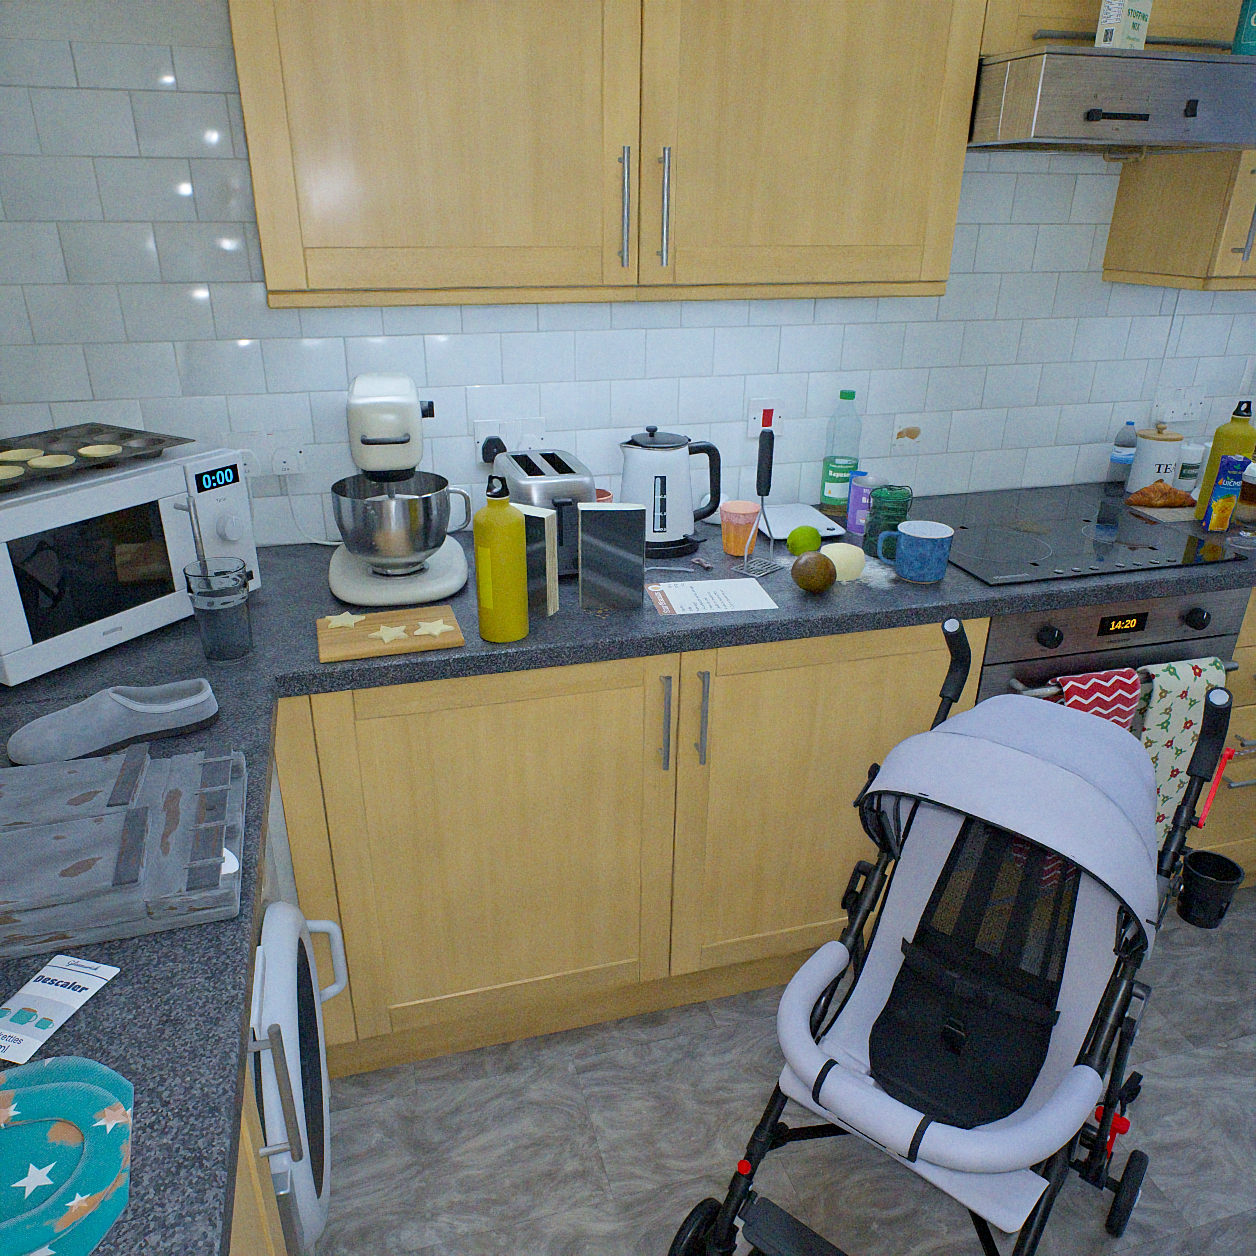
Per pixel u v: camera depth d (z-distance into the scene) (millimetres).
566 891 1768
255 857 1036
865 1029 1497
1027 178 2084
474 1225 1607
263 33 1365
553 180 1547
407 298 1556
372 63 1418
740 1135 1766
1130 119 1585
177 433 1829
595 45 1487
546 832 1704
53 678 1414
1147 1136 1771
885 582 1798
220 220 1711
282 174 1438
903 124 1661
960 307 2161
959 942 1501
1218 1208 1644
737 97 1572
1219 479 2047
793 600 1713
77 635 1427
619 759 1684
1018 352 2246
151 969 882
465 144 1492
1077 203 2138
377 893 1659
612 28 1480
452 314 1877
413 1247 1573
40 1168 696
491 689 1557
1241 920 2308
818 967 1425
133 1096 756
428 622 1577
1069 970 1403
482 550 1481
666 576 1818
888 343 2148
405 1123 1784
